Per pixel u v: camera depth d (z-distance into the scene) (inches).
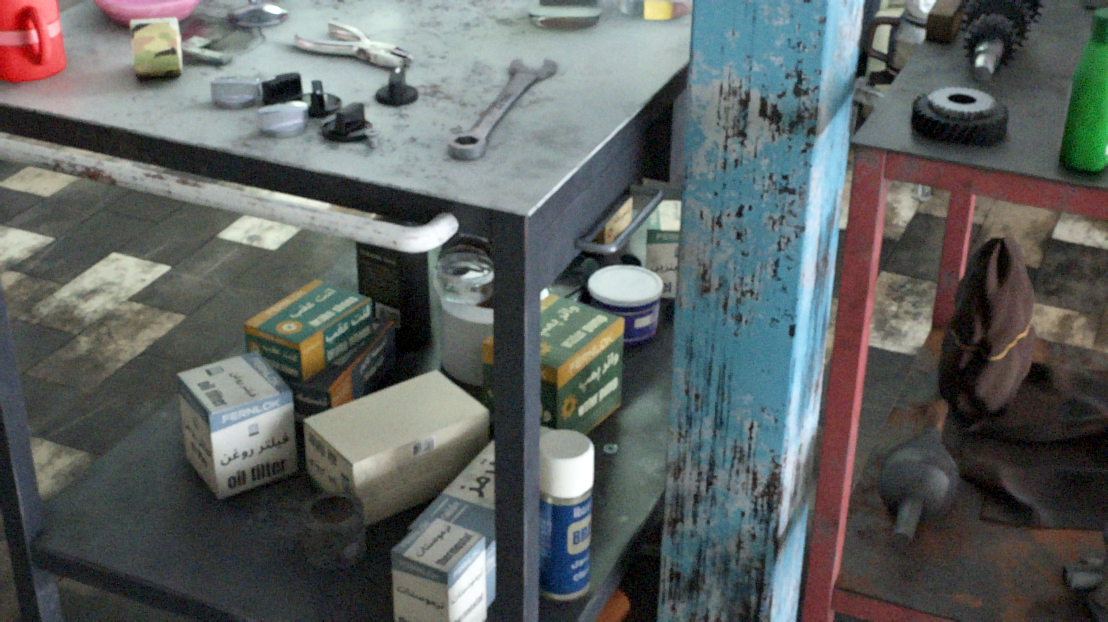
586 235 63.20
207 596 74.18
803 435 72.65
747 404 69.67
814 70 61.47
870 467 76.90
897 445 78.53
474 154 60.38
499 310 59.30
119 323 121.09
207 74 67.50
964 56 67.13
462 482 76.43
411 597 70.41
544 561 73.26
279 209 58.67
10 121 65.26
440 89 66.39
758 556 73.18
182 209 137.82
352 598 74.18
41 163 62.44
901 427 79.89
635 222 63.59
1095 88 55.77
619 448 84.90
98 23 72.66
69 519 79.04
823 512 67.67
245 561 76.40
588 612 74.04
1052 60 66.85
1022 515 73.42
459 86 66.70
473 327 88.18
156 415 87.07
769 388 68.83
